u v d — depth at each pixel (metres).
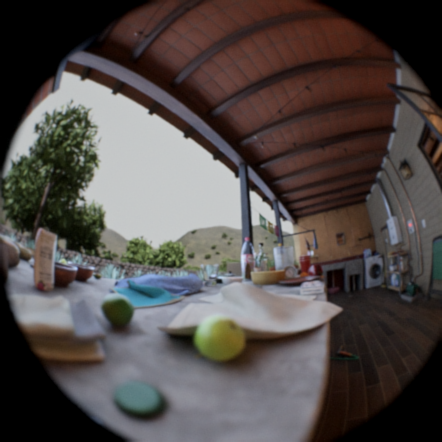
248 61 0.670
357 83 0.501
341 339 0.862
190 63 0.648
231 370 0.065
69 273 0.123
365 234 3.029
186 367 0.063
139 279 0.361
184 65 0.656
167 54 0.475
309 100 1.009
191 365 0.067
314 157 1.944
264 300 0.207
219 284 0.715
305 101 1.038
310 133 1.494
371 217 2.863
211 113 1.232
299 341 0.096
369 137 1.167
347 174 2.170
